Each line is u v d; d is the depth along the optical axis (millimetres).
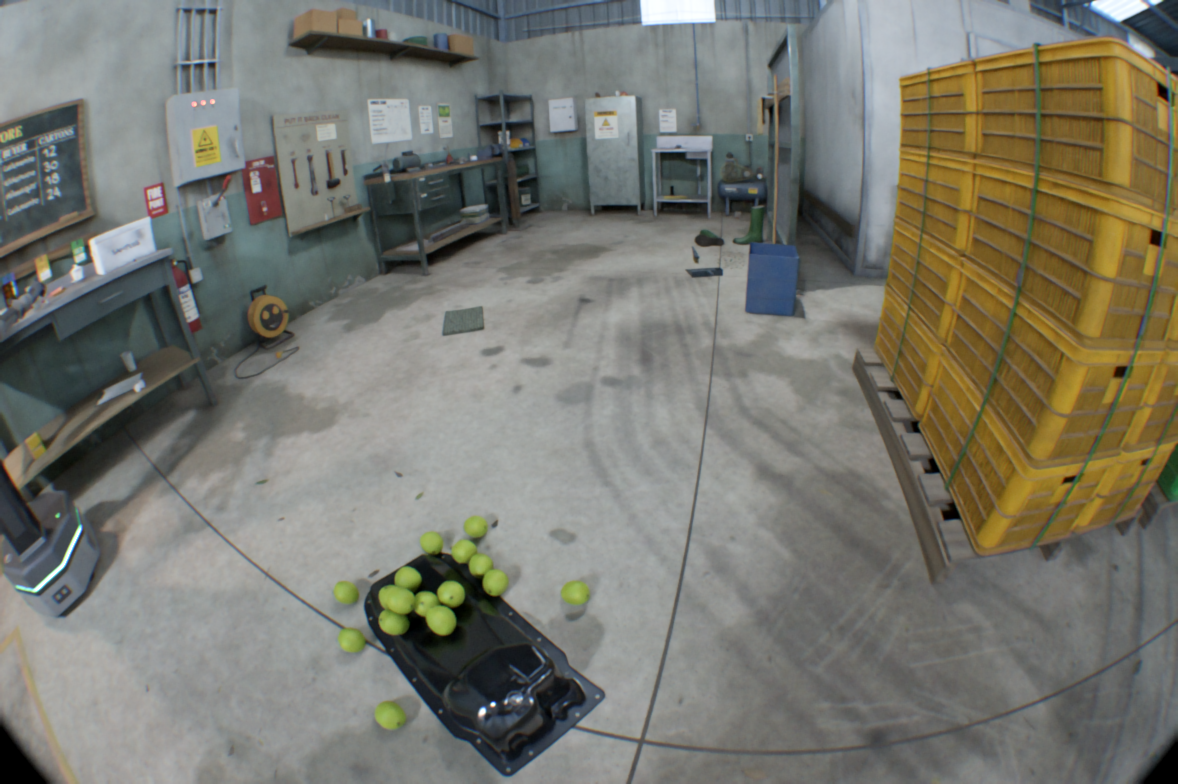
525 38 5523
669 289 2943
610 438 1540
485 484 1334
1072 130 436
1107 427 462
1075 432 501
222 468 1283
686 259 3591
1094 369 450
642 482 1318
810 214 4793
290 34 2323
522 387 1895
